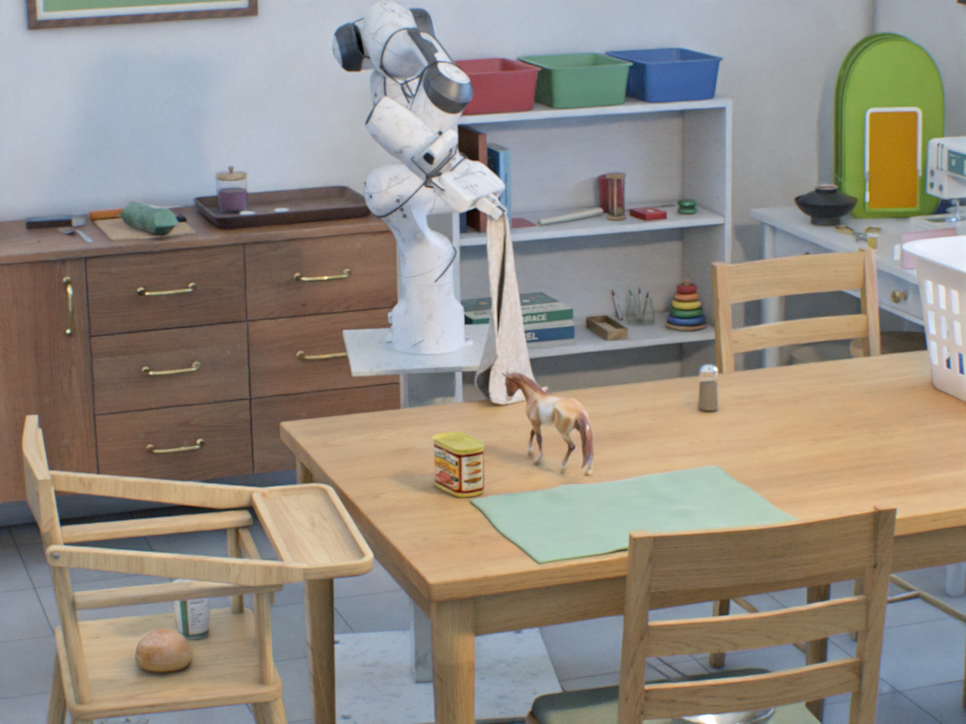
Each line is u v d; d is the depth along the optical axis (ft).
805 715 11.078
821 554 9.866
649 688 9.955
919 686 15.235
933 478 11.893
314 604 13.291
